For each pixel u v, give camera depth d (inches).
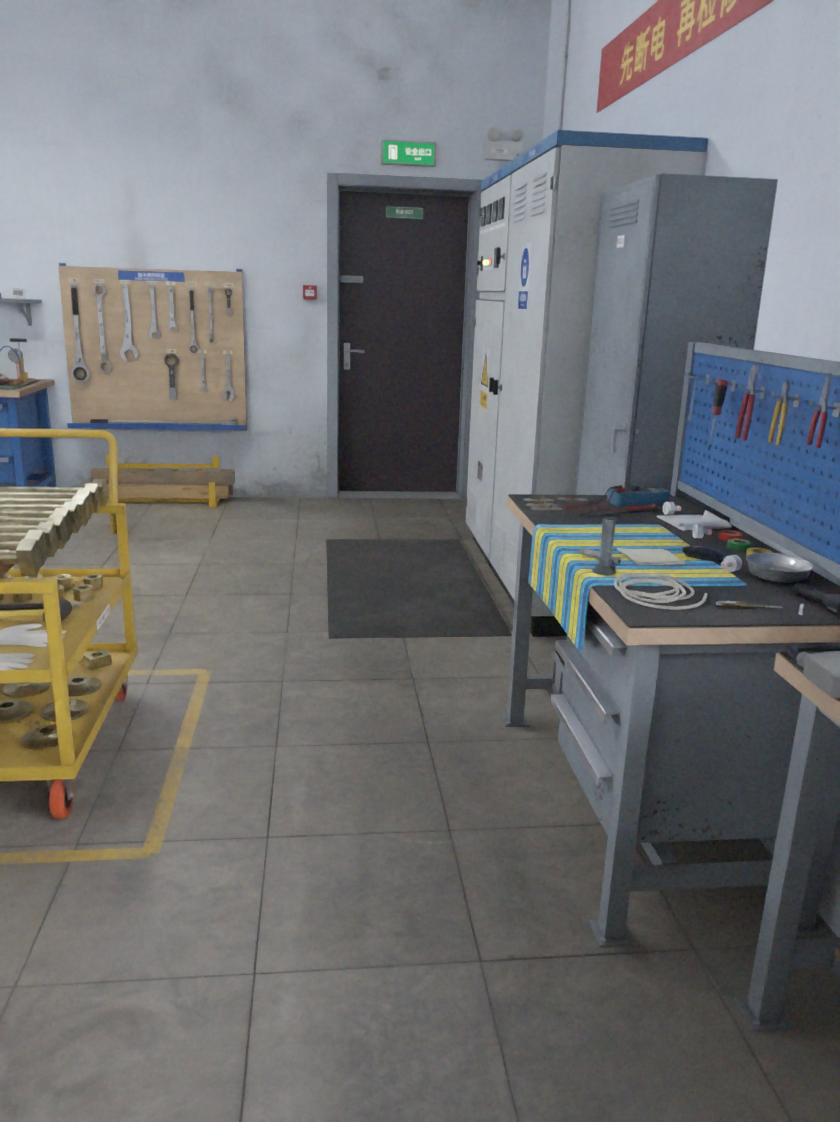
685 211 108.38
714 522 98.46
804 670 60.22
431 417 250.83
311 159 220.19
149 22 207.44
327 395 238.00
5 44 205.67
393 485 255.77
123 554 118.12
